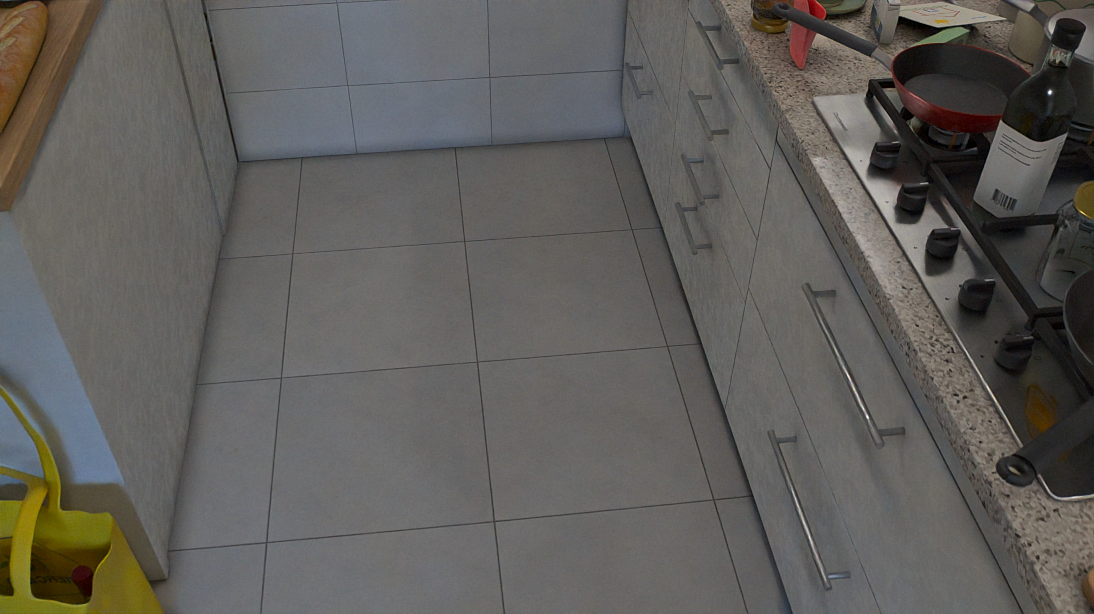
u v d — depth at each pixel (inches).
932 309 45.98
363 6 105.84
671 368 92.48
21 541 58.57
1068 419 35.08
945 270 47.68
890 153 53.30
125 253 72.78
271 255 104.06
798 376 64.07
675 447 85.58
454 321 96.87
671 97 92.10
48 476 62.95
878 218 51.02
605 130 119.92
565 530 79.26
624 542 78.47
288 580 75.64
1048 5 60.33
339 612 73.71
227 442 85.51
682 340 95.19
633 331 96.05
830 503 60.07
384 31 108.02
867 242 49.57
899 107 58.58
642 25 101.89
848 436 56.55
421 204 110.61
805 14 57.62
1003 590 41.02
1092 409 35.64
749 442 75.93
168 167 86.42
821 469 61.18
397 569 76.49
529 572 76.40
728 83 74.17
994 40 65.47
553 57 112.62
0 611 59.67
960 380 42.67
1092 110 53.40
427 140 117.79
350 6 105.65
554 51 112.13
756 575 76.31
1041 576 35.52
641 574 76.34
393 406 88.74
